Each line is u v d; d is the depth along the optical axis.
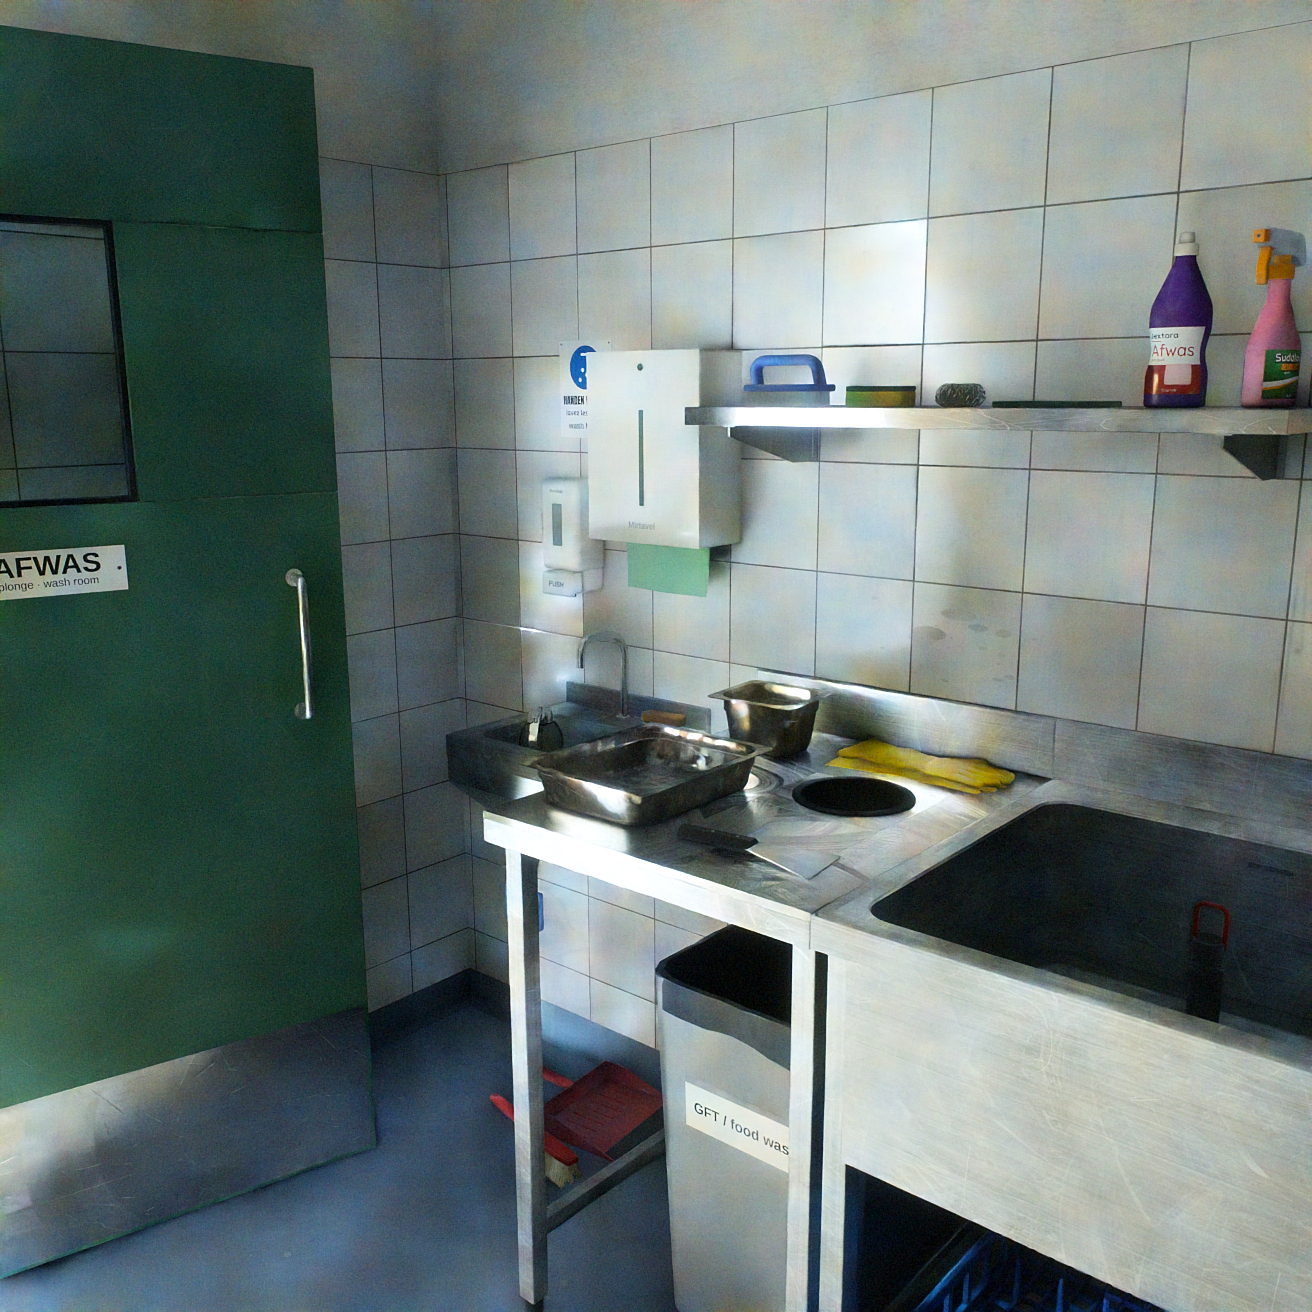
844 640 2.296
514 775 2.417
